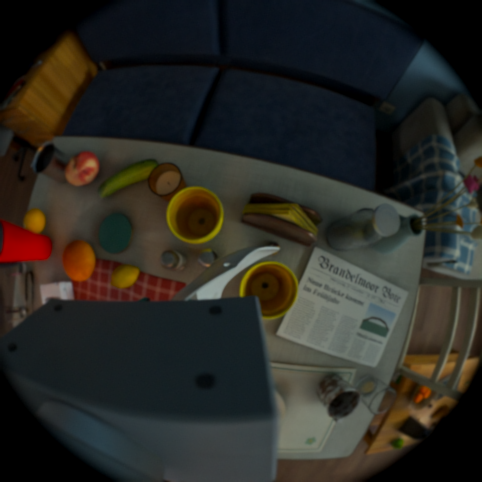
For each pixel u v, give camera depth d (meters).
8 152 1.401
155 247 0.527
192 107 0.903
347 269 0.508
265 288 0.513
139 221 0.534
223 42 0.809
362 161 0.863
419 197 0.817
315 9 0.525
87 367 0.067
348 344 0.484
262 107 0.900
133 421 0.051
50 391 0.051
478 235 0.184
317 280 0.506
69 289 0.499
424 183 0.798
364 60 0.683
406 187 0.940
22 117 0.749
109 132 0.905
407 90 0.839
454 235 0.651
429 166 0.775
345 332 0.491
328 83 1.007
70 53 0.799
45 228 0.538
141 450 0.051
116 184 0.512
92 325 0.097
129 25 0.683
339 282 0.505
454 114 0.677
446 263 0.762
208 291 0.263
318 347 0.485
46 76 0.730
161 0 0.555
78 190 0.547
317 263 0.510
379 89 0.804
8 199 1.339
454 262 0.700
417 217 0.358
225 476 0.060
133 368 0.070
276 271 0.471
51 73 0.753
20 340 0.073
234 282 0.516
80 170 0.477
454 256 0.655
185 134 0.895
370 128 0.888
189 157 0.550
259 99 0.903
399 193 1.004
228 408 0.054
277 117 0.896
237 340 0.087
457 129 0.729
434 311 1.195
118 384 0.061
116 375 0.065
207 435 0.052
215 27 0.718
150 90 0.926
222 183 0.541
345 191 0.536
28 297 0.515
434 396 0.732
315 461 1.082
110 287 0.517
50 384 0.053
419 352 1.165
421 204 0.788
